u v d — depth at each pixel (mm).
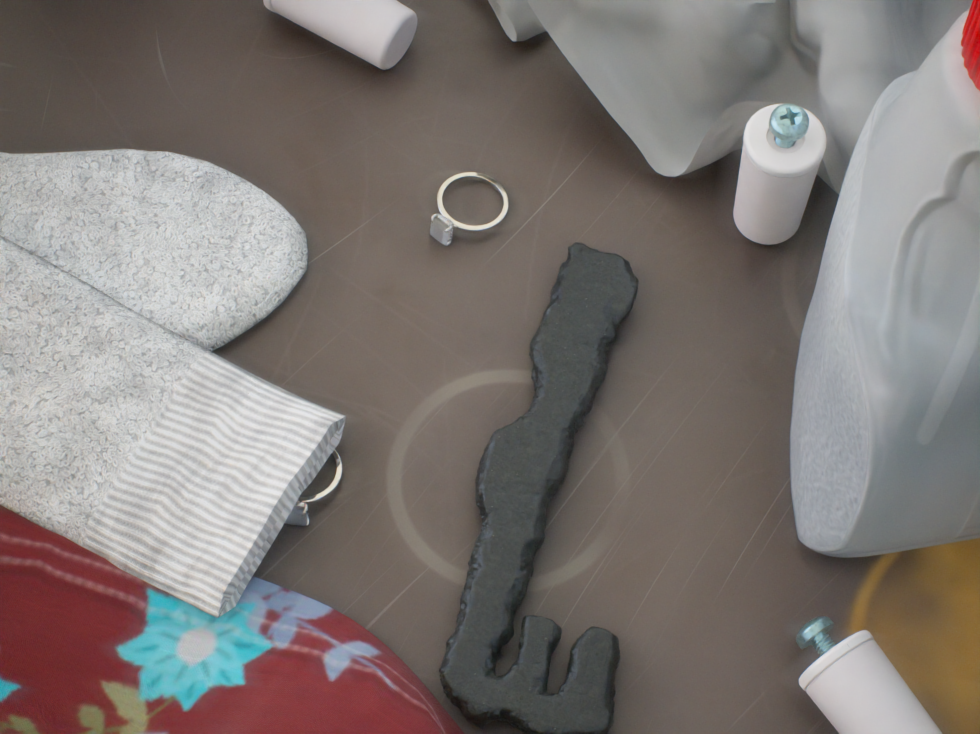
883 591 513
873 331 446
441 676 497
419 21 588
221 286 541
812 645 496
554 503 523
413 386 538
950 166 410
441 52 583
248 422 523
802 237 557
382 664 494
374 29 566
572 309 536
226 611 503
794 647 507
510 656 506
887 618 510
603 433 532
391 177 565
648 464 528
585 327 534
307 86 578
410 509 523
